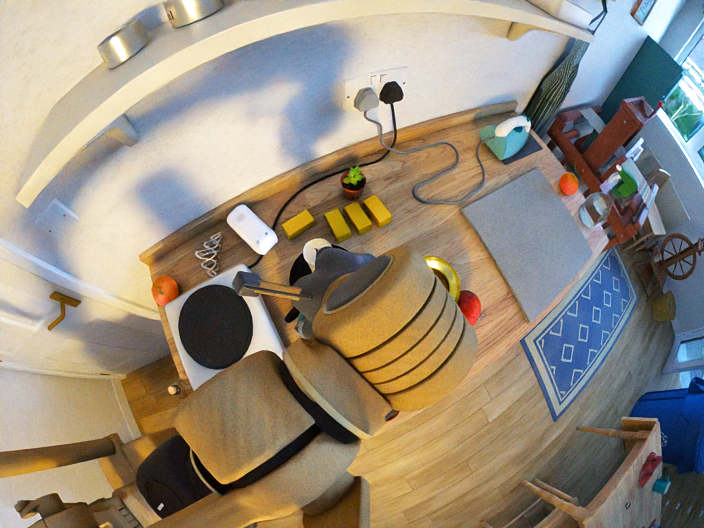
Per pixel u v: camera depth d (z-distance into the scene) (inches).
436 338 4.84
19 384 17.43
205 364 17.67
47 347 21.78
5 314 11.90
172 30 6.47
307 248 16.03
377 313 4.63
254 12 6.01
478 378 51.26
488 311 21.34
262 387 4.70
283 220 24.43
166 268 23.24
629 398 42.37
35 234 11.04
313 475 3.84
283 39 12.45
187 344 18.14
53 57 4.31
